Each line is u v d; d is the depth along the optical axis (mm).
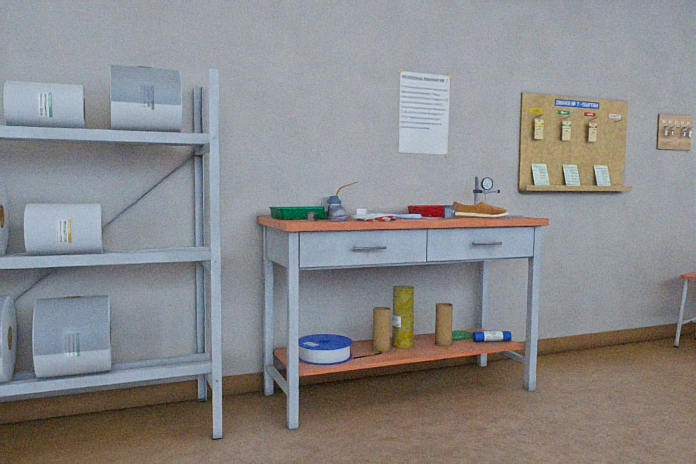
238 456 2092
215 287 2186
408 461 2065
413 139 2974
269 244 2591
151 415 2457
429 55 2972
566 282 3441
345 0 2776
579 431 2329
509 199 3235
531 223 2669
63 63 2342
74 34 2349
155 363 2381
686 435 2297
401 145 2950
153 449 2142
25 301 2359
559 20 3267
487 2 3078
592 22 3358
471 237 2586
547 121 3275
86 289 2443
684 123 3690
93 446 2162
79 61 2364
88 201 2419
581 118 3366
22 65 2288
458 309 3165
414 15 2921
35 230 2052
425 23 2948
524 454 2125
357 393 2738
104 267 2463
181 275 2588
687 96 3700
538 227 2724
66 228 2088
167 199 2539
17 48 2277
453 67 3031
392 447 2174
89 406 2479
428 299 3087
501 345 2796
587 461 2074
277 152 2709
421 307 3074
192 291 2612
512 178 3231
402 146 2953
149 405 2568
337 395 2710
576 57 3334
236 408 2542
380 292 2974
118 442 2197
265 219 2534
